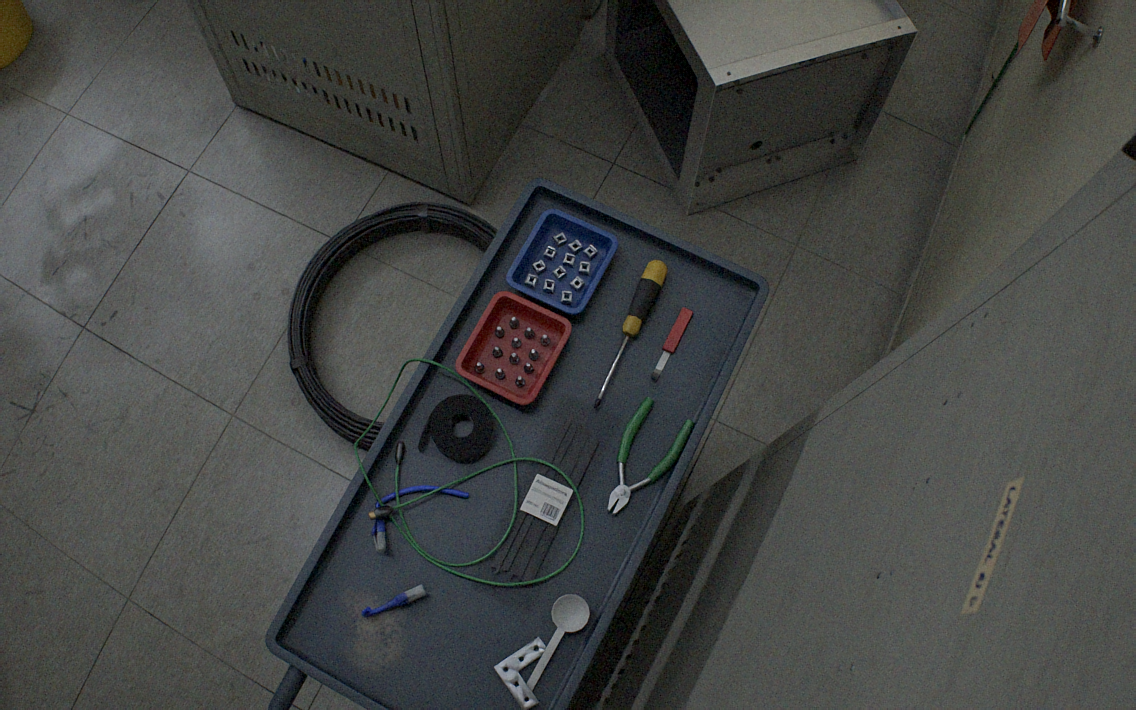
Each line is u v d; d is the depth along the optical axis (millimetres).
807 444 1170
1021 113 1550
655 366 1165
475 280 1181
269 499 1943
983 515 584
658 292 1178
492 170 2203
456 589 1075
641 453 1129
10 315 2090
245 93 2179
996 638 485
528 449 1131
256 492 1948
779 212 2165
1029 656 440
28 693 1788
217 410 2009
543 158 2214
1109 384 495
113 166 2225
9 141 2264
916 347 917
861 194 2182
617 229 1227
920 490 720
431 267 2120
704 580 1351
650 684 1324
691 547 1595
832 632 747
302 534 1918
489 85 1913
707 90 1755
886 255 2128
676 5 1821
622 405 1149
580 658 1028
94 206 2187
